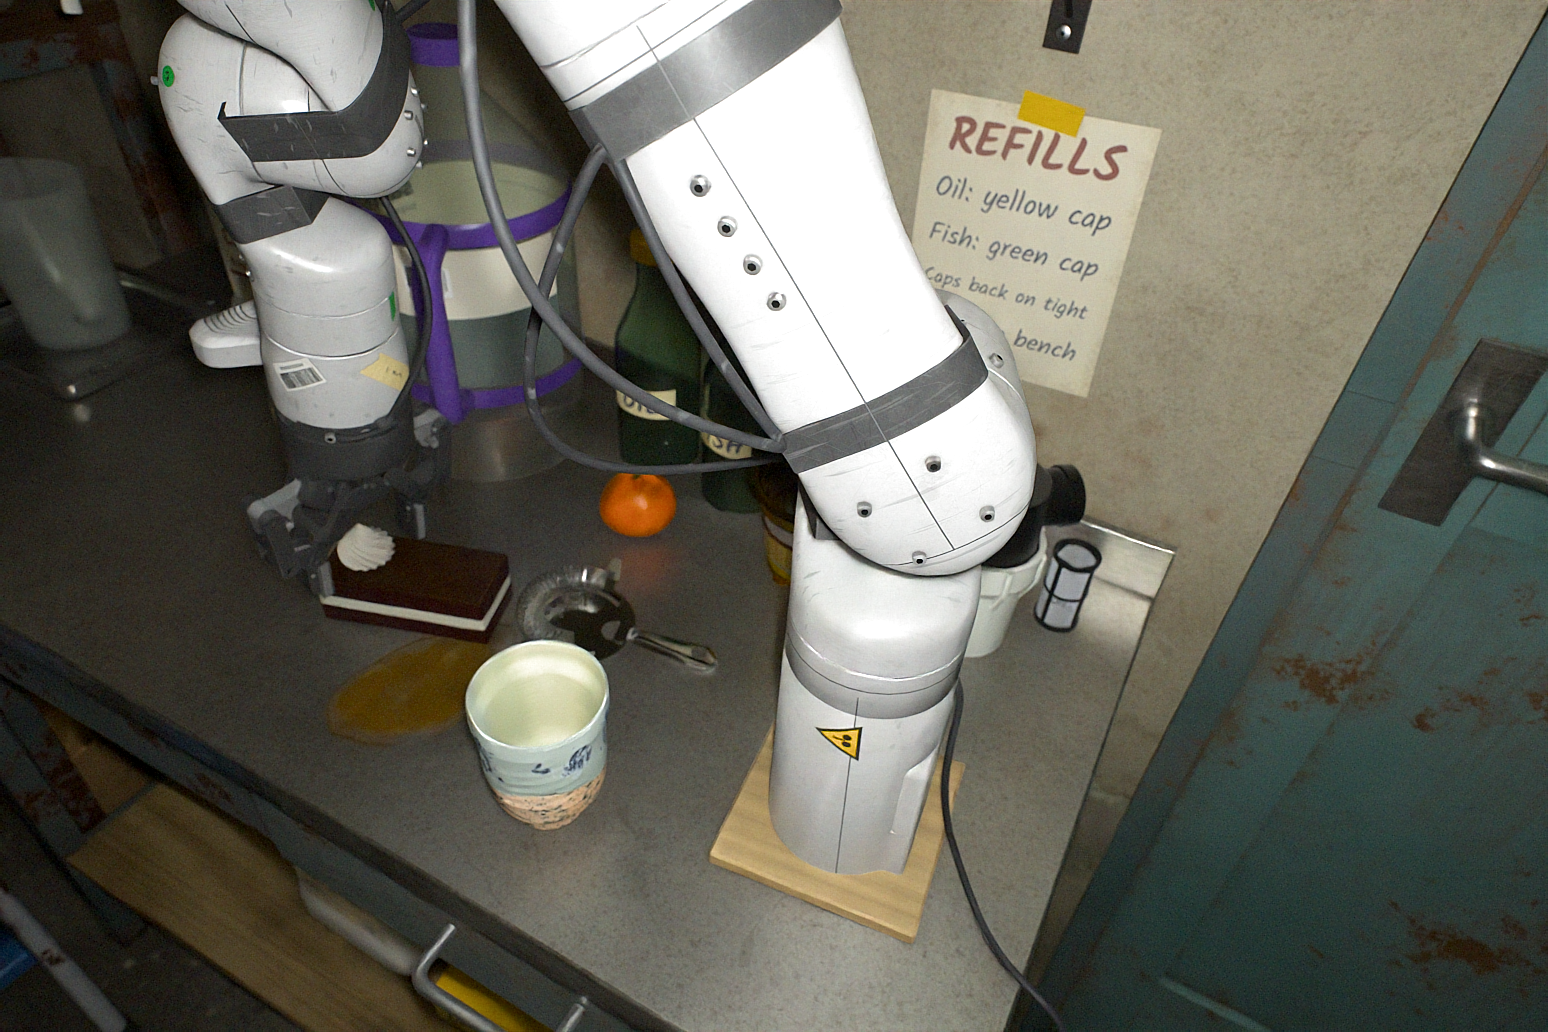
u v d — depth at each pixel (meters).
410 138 0.461
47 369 0.917
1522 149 0.533
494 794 0.568
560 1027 0.595
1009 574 0.653
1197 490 0.727
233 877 1.194
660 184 0.310
